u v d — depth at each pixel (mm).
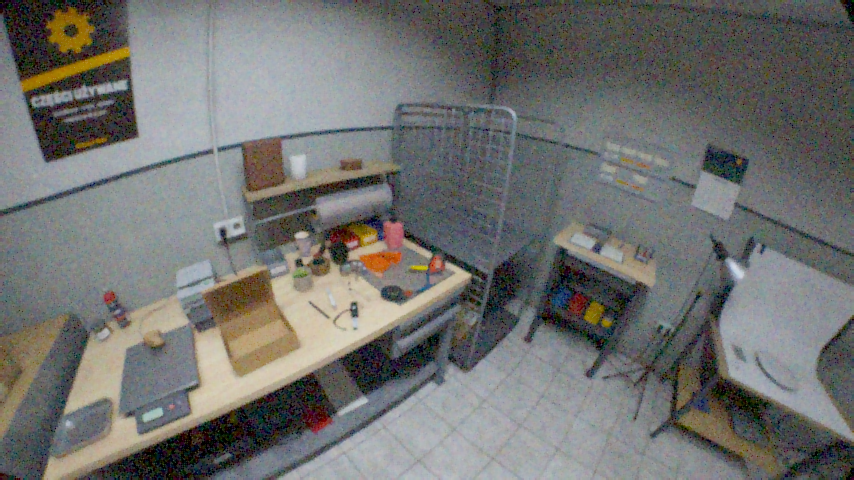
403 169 1639
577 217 1875
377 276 1208
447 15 1397
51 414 254
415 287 1158
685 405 903
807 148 493
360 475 1049
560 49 1481
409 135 1643
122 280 696
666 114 1125
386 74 1335
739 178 859
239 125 923
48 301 424
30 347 302
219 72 750
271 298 847
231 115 877
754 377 626
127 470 427
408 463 1143
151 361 541
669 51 936
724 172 930
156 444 699
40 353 309
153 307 803
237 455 835
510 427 1347
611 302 1809
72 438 246
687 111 1008
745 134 762
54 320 430
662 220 1363
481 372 1754
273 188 981
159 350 590
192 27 572
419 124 1581
